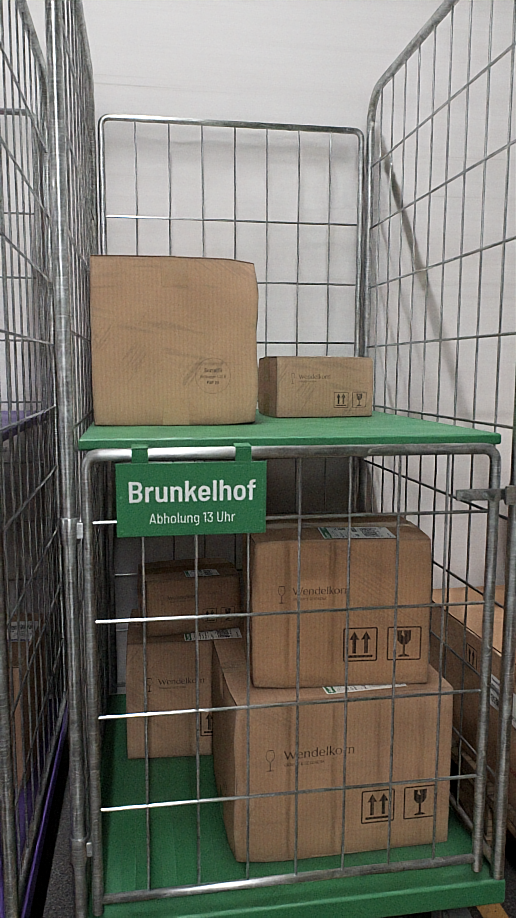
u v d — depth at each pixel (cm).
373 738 125.3
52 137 94.8
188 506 103.9
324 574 123.7
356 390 152.2
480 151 188.1
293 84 178.5
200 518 104.5
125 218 176.3
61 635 182.9
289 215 182.5
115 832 132.8
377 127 183.1
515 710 146.0
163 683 156.2
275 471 190.6
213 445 107.5
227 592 161.2
